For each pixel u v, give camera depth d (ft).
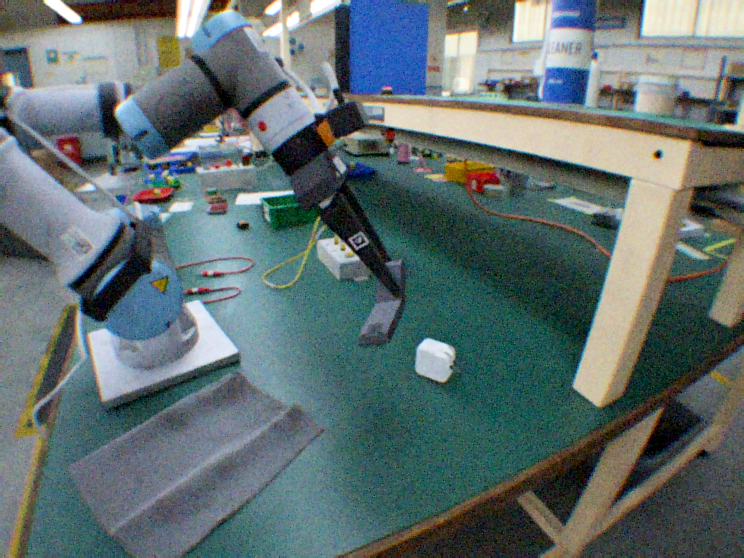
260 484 1.267
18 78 20.040
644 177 1.239
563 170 2.289
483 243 3.328
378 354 1.941
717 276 2.776
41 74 20.234
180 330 1.830
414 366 1.857
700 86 13.700
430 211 4.166
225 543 1.075
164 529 1.092
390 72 4.367
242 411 1.574
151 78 22.715
